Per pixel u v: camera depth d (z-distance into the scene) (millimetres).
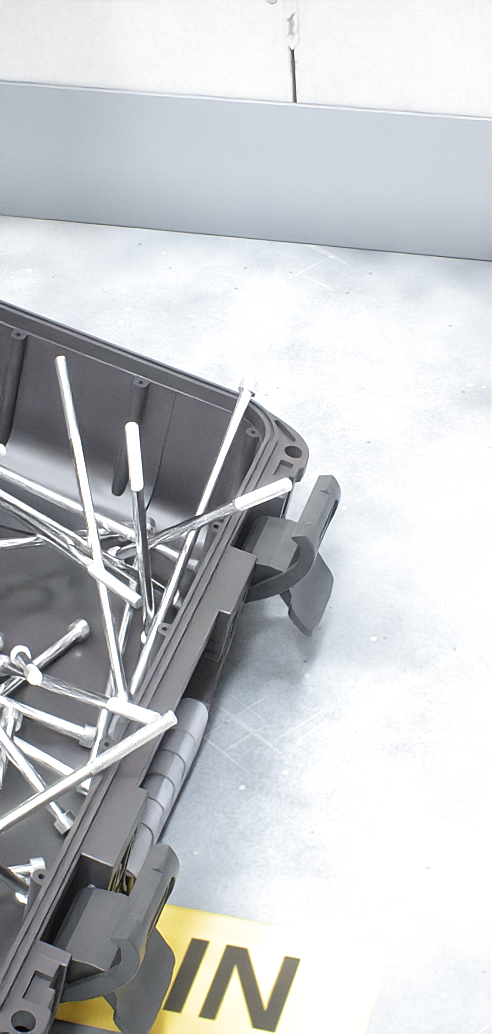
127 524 1168
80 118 1474
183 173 1473
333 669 1112
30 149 1501
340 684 1102
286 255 1464
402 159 1415
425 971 943
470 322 1377
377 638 1129
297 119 1423
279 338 1378
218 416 1150
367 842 1009
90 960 864
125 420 1165
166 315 1411
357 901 979
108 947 871
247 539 1088
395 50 1379
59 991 860
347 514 1220
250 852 1009
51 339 1157
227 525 1067
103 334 1397
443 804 1026
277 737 1073
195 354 1369
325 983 941
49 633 1113
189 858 1009
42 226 1522
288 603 1075
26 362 1169
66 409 1111
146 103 1452
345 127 1415
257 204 1468
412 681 1100
